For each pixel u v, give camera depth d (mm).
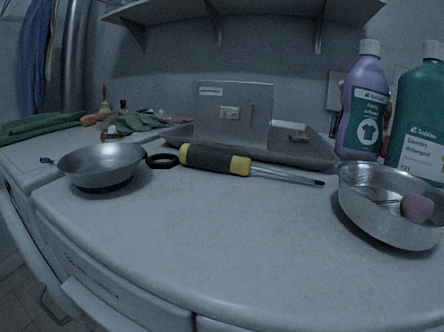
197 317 96
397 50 583
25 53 549
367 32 613
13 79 628
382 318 63
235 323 84
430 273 79
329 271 106
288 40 750
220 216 166
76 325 557
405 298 69
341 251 123
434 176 231
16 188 183
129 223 141
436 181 231
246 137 370
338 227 152
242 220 162
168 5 674
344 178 201
